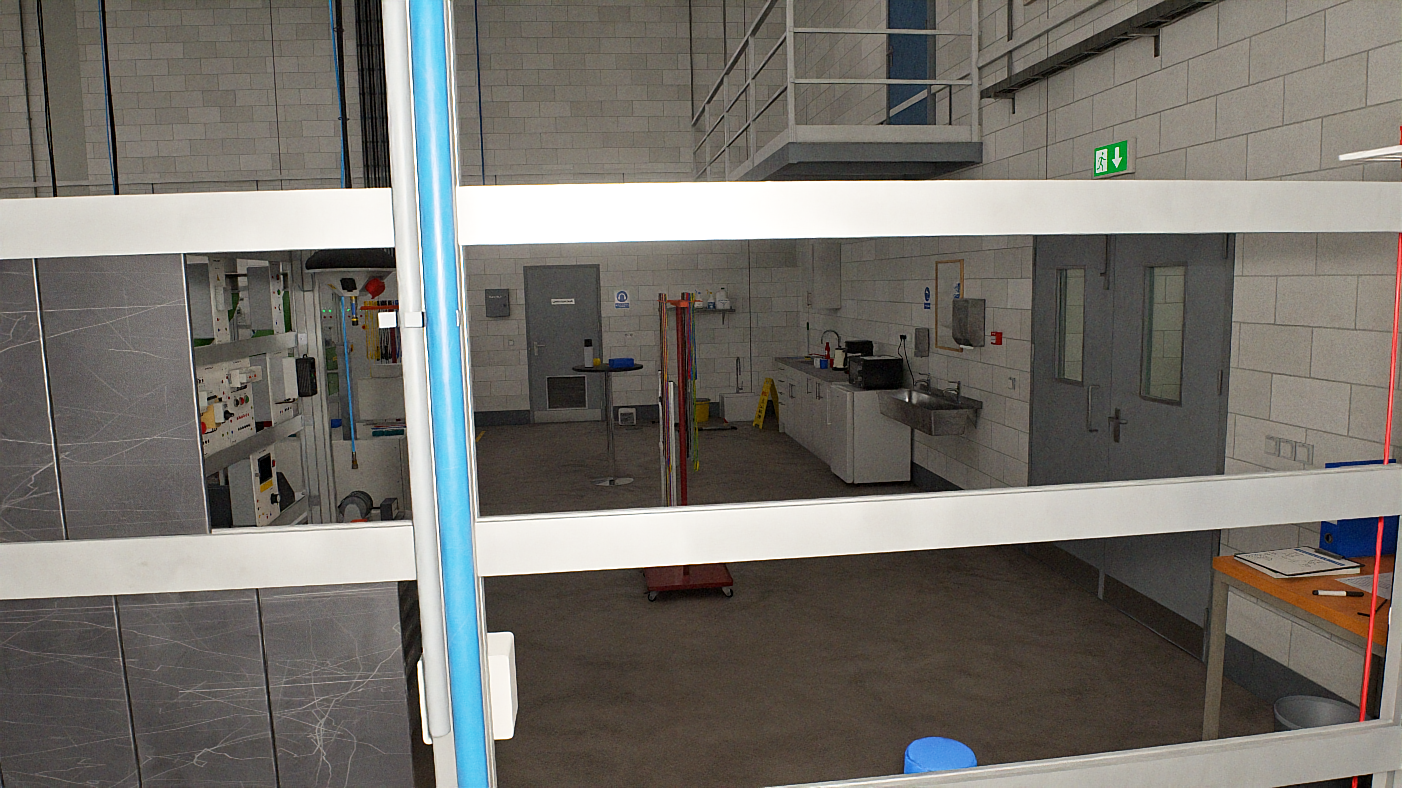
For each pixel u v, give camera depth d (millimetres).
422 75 564
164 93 10740
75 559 609
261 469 3199
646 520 652
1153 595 4399
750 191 631
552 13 11158
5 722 623
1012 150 5719
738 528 661
